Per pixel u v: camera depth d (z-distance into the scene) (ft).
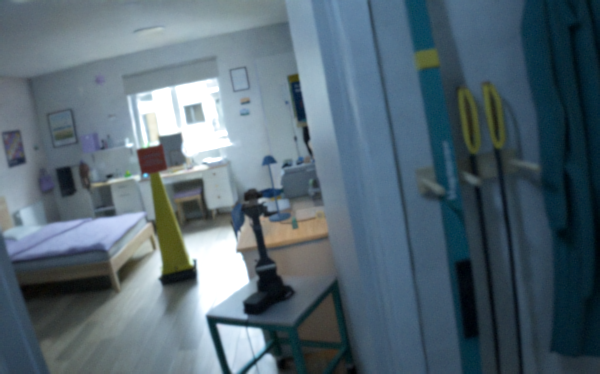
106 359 9.193
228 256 15.576
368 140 3.549
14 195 18.137
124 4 12.553
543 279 3.815
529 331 3.847
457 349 3.795
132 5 12.563
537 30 3.305
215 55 21.847
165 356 9.165
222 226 19.830
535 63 3.322
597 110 3.380
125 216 17.128
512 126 3.680
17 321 3.863
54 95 21.454
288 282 7.531
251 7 17.098
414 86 3.588
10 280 3.905
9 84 19.110
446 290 3.739
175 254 13.700
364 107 3.528
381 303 4.139
